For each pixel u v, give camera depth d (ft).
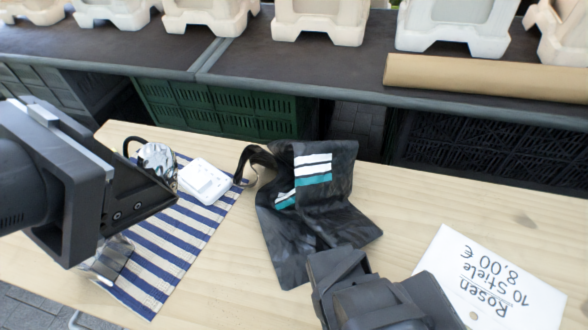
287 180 2.020
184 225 1.973
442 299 0.899
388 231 1.844
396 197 2.001
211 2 3.177
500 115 2.228
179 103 3.433
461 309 1.523
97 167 0.544
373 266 1.709
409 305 0.707
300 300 1.619
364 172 2.160
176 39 3.375
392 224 1.873
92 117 4.178
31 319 4.168
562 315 1.472
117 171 0.629
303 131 3.559
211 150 2.424
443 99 2.338
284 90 2.658
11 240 2.005
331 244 1.599
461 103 2.285
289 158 1.978
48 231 0.629
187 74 2.854
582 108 2.163
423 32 2.700
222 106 3.269
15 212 0.506
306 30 2.977
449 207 1.921
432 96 2.372
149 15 3.727
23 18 4.243
